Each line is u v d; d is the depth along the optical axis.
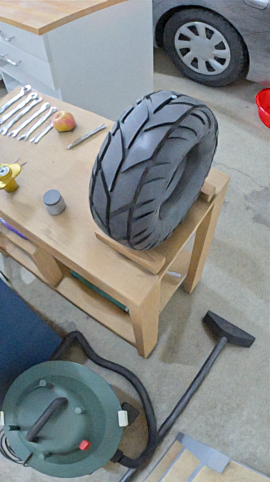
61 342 1.448
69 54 1.343
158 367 1.423
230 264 1.637
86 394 0.956
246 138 2.035
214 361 1.374
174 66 2.440
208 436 1.265
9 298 0.878
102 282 0.823
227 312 1.526
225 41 1.878
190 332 1.491
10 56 1.542
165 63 2.464
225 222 1.749
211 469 0.525
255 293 1.561
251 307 1.530
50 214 0.907
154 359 1.440
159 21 2.034
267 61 1.808
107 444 0.908
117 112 1.866
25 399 0.877
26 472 1.195
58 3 1.266
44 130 1.067
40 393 0.884
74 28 1.251
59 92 1.481
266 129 2.076
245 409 1.310
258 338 1.459
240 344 1.411
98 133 1.045
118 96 1.776
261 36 1.676
